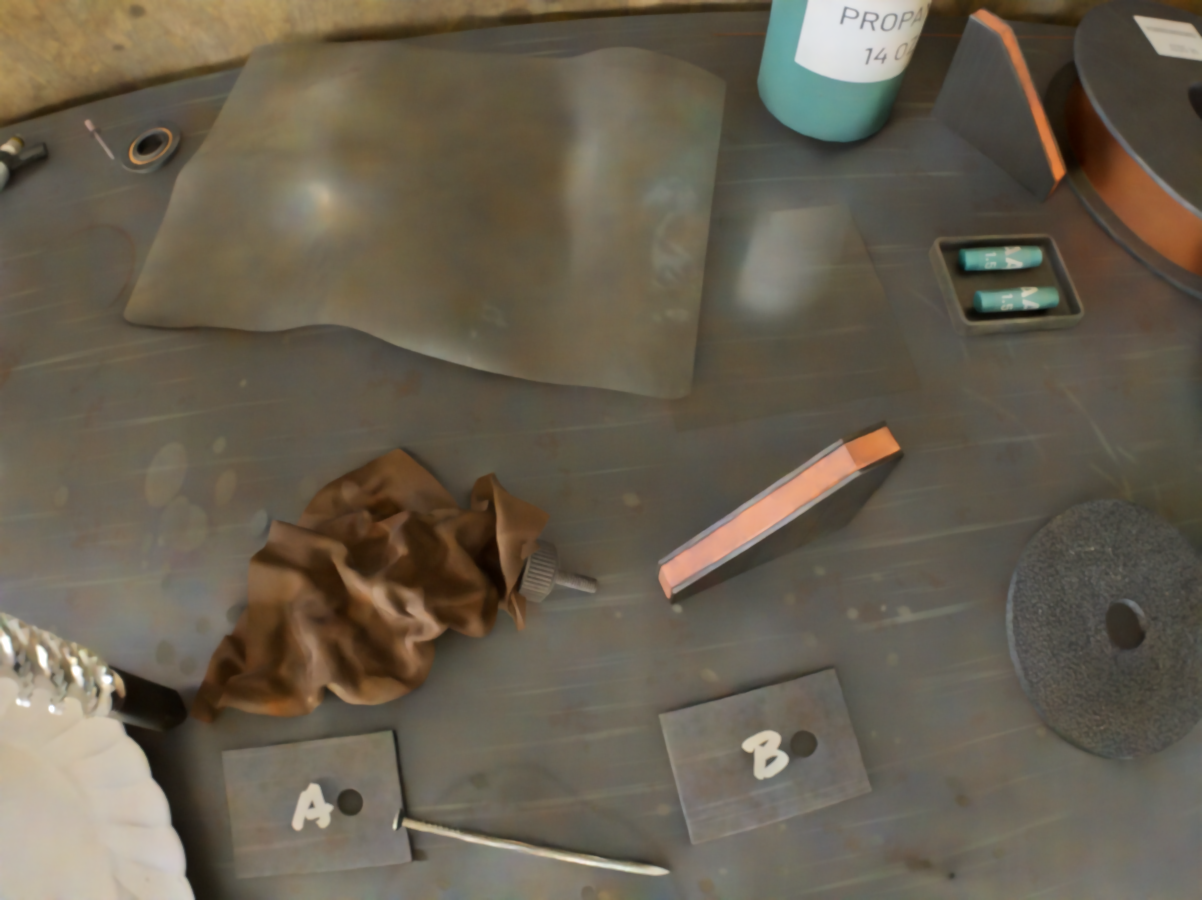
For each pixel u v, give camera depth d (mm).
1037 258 393
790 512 292
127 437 356
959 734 316
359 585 302
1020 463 363
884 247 407
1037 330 391
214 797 297
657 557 342
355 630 303
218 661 309
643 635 330
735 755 309
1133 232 416
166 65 457
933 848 298
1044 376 381
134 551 335
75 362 371
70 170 421
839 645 330
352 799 301
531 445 360
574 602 334
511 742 312
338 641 300
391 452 342
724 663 326
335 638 299
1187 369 387
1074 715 313
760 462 360
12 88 434
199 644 321
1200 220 377
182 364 371
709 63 455
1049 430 370
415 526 326
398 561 310
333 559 317
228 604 328
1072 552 341
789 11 371
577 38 460
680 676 324
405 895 287
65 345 374
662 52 457
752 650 328
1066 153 437
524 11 479
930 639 331
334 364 373
